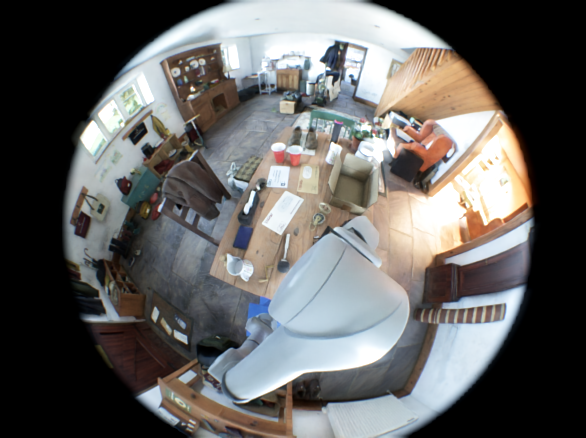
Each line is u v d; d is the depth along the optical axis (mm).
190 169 546
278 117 2349
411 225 1556
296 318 56
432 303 1104
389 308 52
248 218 623
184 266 1249
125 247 1126
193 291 1159
